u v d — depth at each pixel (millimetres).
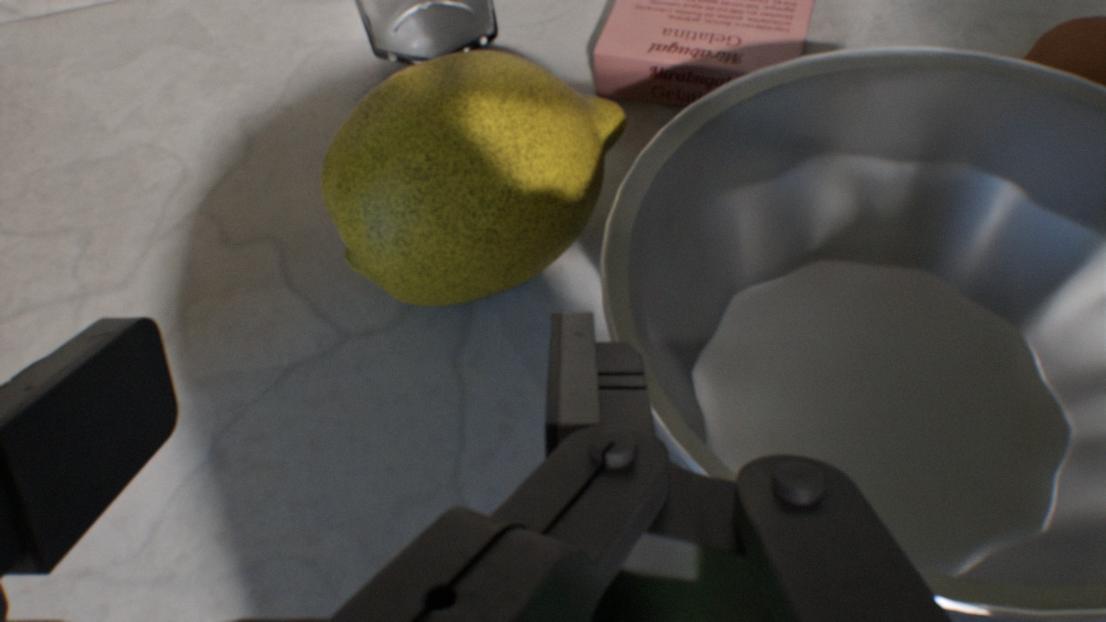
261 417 248
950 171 233
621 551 73
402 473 233
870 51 218
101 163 325
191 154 324
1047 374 226
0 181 324
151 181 316
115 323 121
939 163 233
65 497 104
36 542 99
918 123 225
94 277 289
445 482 230
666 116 311
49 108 350
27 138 339
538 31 350
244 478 237
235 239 294
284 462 239
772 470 80
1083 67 251
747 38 300
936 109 222
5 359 271
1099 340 212
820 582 65
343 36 361
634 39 306
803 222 248
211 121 335
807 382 237
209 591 218
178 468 241
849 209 247
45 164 328
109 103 348
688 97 307
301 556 221
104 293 284
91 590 221
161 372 129
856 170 240
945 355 238
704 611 80
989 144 224
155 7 389
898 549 69
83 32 382
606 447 82
